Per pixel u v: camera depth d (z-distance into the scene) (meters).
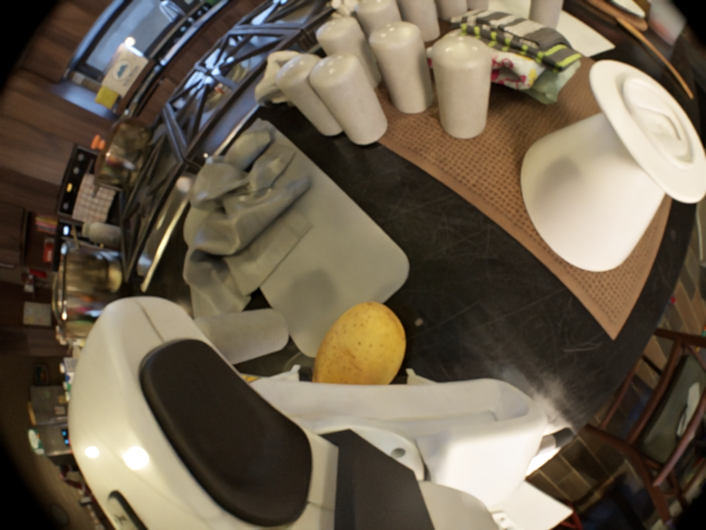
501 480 0.068
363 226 0.227
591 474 0.601
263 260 0.252
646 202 0.083
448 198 0.207
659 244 0.122
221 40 0.404
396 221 0.221
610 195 0.097
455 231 0.202
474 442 0.069
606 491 0.494
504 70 0.171
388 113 0.236
